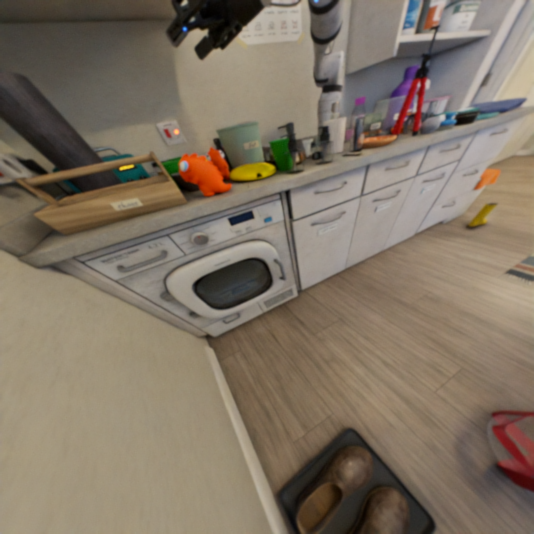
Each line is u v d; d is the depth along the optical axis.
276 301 1.103
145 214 0.463
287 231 0.720
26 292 0.333
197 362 0.750
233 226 0.580
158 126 0.730
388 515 0.481
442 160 0.866
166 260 0.550
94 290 0.497
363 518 0.490
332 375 0.798
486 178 1.284
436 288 1.070
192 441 0.441
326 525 0.505
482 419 0.620
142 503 0.273
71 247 0.386
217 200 0.466
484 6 0.864
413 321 0.933
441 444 0.590
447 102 1.133
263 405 0.752
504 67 1.452
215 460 0.466
